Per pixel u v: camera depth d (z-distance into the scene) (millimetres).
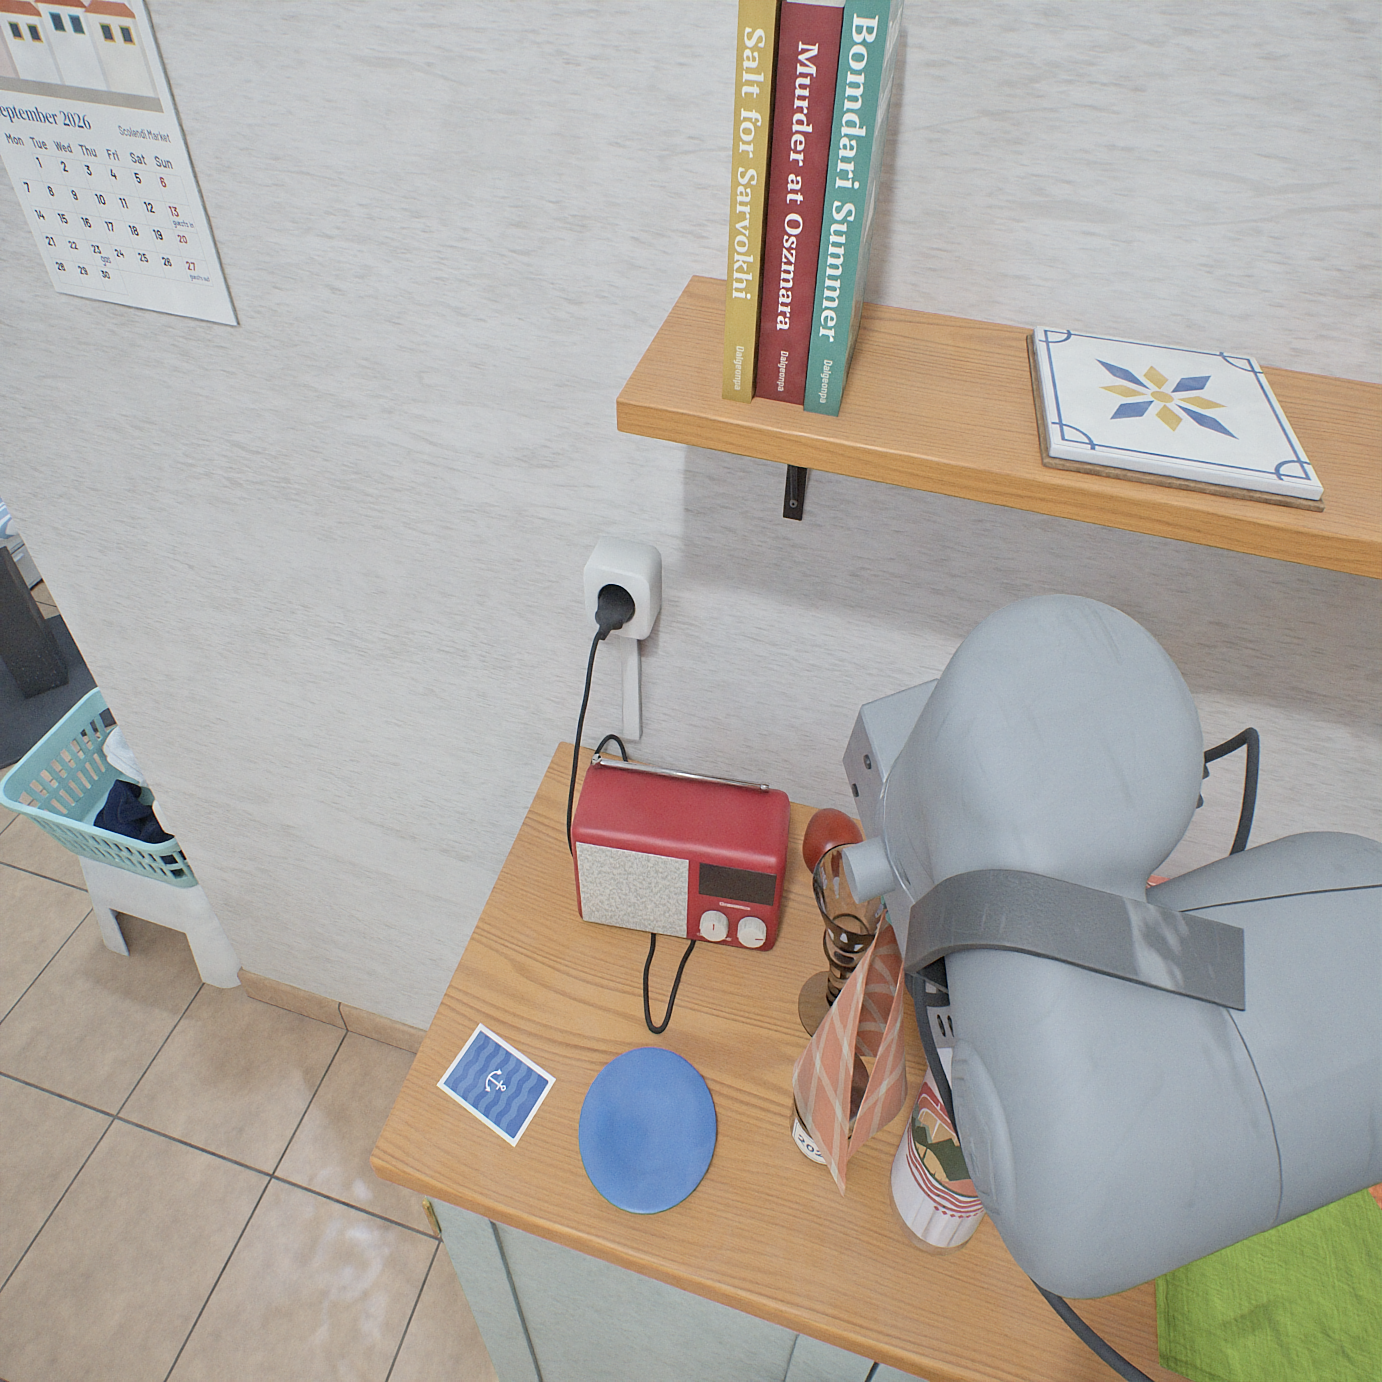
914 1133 614
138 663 1169
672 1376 906
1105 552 708
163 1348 1322
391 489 875
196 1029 1652
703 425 526
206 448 912
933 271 622
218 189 738
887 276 633
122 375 885
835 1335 629
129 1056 1613
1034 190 577
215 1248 1413
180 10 661
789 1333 732
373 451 853
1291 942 209
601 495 810
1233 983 203
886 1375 708
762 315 509
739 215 472
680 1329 807
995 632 238
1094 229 580
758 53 427
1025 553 728
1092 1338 256
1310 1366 619
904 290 635
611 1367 951
